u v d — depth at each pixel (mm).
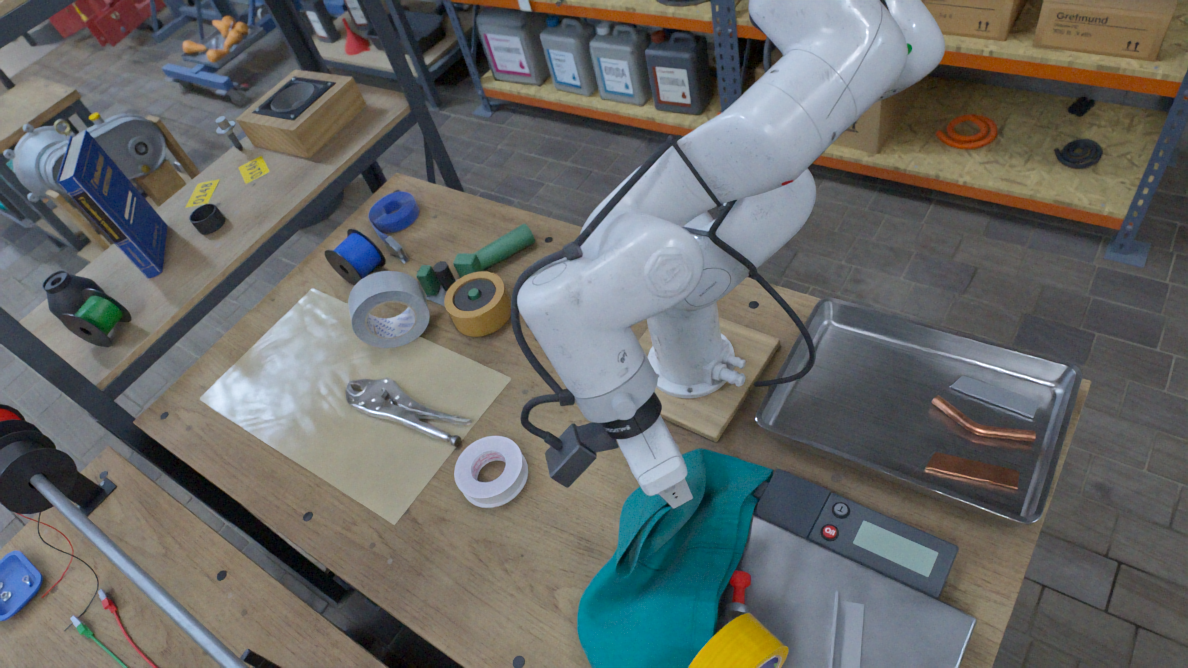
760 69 2374
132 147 2782
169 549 1086
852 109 619
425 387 1174
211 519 2186
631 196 683
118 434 1300
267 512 1090
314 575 1822
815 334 1066
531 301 595
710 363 1011
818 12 605
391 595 963
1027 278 2090
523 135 3076
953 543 850
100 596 1045
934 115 2392
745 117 610
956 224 2271
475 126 3199
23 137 2650
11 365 2872
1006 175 2160
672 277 589
